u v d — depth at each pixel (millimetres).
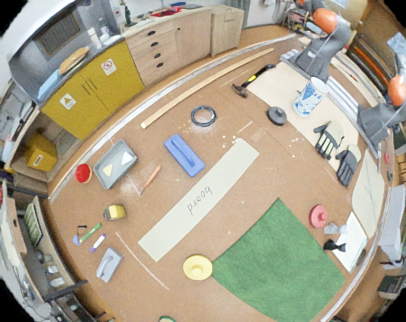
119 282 337
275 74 663
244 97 594
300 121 559
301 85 646
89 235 388
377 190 433
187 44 1538
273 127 545
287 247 390
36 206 901
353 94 689
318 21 348
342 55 1004
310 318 236
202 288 350
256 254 388
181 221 428
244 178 477
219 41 1781
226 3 1590
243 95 587
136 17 1143
